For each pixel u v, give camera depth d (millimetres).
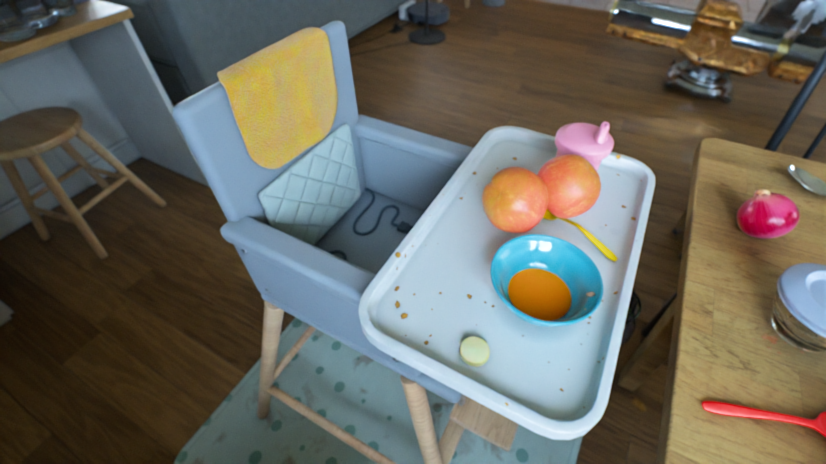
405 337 448
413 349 438
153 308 1371
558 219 574
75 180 1766
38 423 1115
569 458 1038
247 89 526
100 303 1387
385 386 1173
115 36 1382
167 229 1632
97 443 1077
